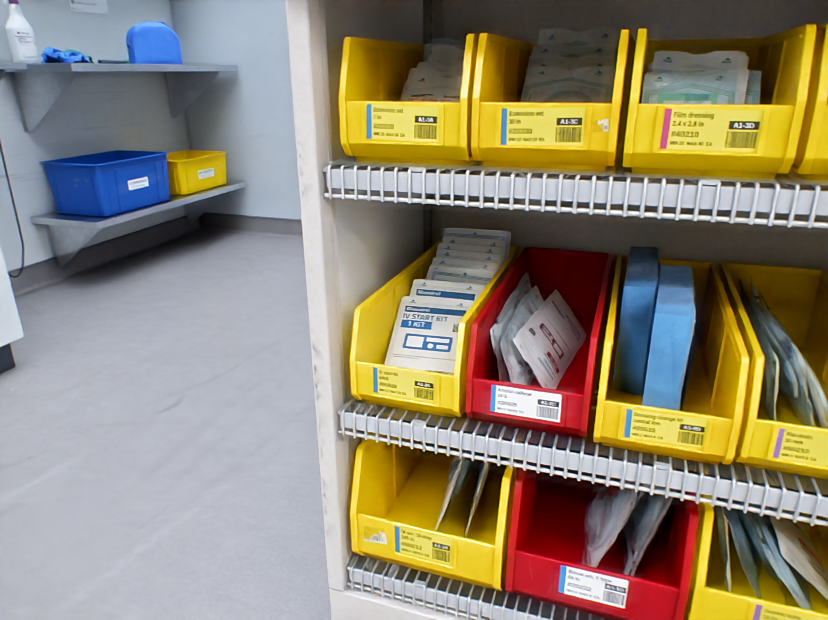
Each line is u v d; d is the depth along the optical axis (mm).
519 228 1083
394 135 656
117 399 1770
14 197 2566
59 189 2635
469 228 1113
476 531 933
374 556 892
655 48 774
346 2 722
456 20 999
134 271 2917
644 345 763
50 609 1077
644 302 745
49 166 2602
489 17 982
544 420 713
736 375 643
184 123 3469
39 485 1402
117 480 1417
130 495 1366
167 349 2089
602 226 1036
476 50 632
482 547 797
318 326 745
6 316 1876
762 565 865
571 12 942
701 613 736
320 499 1349
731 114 543
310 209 694
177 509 1321
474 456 748
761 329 733
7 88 2485
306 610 1071
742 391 627
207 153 3367
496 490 1024
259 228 3559
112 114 2991
